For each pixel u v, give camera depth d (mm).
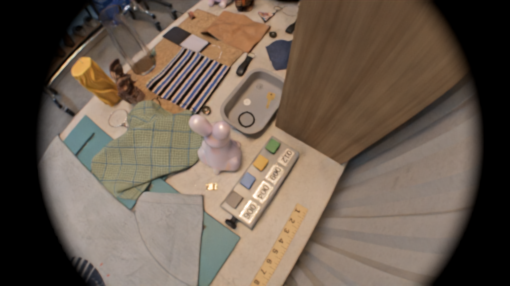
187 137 489
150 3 1856
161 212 433
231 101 528
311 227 441
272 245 427
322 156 504
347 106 313
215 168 458
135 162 457
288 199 463
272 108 507
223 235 423
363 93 272
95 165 447
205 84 571
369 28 194
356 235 303
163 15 1774
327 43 240
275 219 447
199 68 593
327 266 325
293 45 274
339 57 247
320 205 459
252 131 482
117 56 1580
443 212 162
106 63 1553
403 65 203
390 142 382
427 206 199
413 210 219
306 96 352
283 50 617
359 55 228
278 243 425
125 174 450
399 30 176
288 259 416
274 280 400
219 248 413
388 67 217
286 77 341
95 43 1653
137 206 437
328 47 244
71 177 454
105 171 451
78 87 1464
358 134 355
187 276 387
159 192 453
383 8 169
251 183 422
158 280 380
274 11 707
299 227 441
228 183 475
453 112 233
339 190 548
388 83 234
